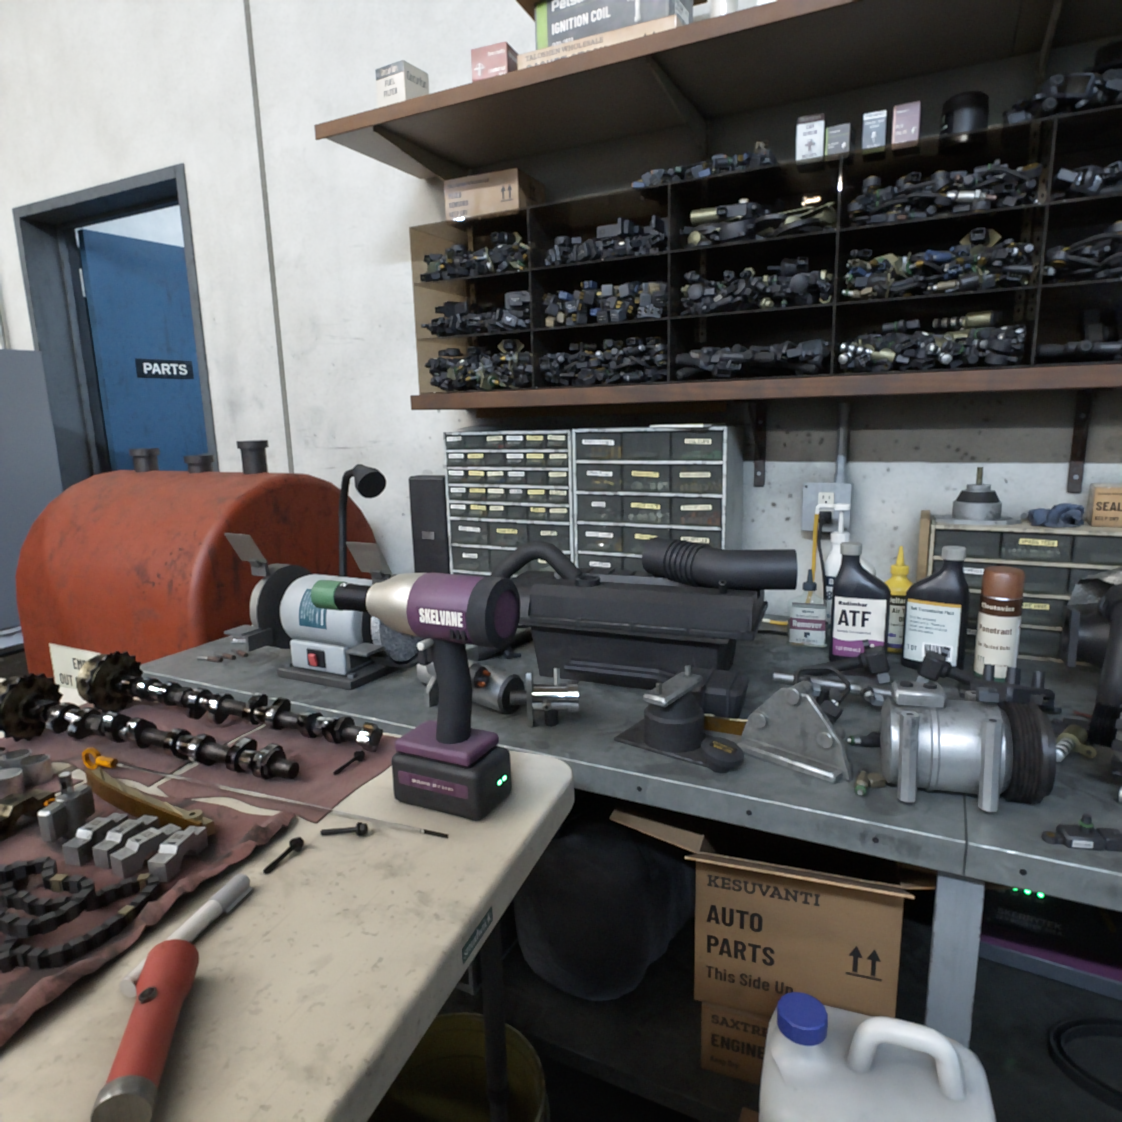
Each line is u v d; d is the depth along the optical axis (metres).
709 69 1.418
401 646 1.390
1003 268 1.308
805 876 0.971
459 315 1.806
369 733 0.943
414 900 0.664
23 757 0.911
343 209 2.178
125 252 3.179
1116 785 0.967
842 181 1.580
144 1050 0.474
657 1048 1.241
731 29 1.258
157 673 1.503
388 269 2.146
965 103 1.323
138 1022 0.494
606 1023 1.294
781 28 1.272
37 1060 0.507
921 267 1.366
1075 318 1.443
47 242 2.963
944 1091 0.782
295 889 0.684
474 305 1.991
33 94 2.705
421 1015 0.563
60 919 0.618
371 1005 0.546
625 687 1.357
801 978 1.118
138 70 2.447
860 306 1.540
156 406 3.346
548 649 1.404
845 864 1.498
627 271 1.828
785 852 1.536
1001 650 1.296
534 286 1.948
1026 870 0.828
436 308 1.903
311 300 2.296
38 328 2.955
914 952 1.442
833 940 1.089
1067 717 1.178
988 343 1.331
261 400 2.472
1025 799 0.905
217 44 2.277
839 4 1.181
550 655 1.406
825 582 1.594
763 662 1.471
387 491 2.301
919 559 1.503
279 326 2.374
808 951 1.106
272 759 0.880
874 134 1.370
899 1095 0.783
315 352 2.328
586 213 1.848
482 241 1.992
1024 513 1.508
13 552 2.292
